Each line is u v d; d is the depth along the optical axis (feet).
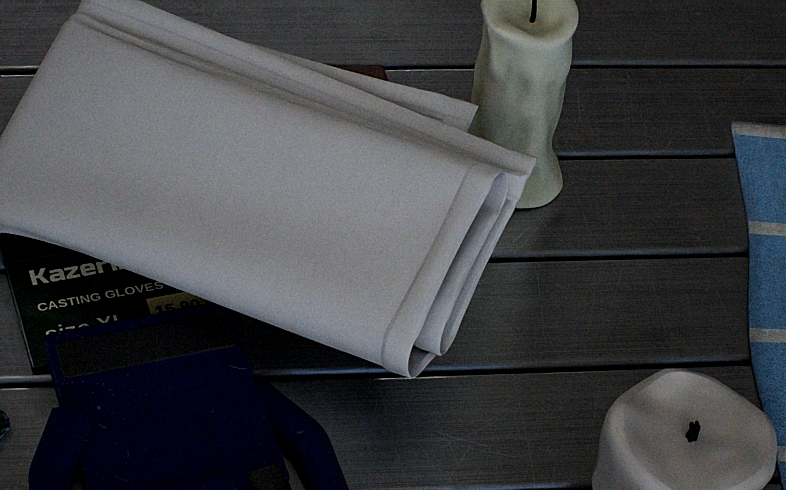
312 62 3.063
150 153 2.955
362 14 3.578
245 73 3.031
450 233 2.779
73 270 3.083
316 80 3.002
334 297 2.778
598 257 3.249
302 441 2.869
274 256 2.826
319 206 2.860
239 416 2.866
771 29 3.661
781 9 3.703
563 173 3.355
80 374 2.888
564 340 3.110
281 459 2.824
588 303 3.166
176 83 2.972
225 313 2.992
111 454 2.799
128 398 2.868
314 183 2.871
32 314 3.016
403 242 2.806
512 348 3.089
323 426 2.955
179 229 2.875
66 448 2.782
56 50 3.070
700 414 2.754
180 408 2.865
